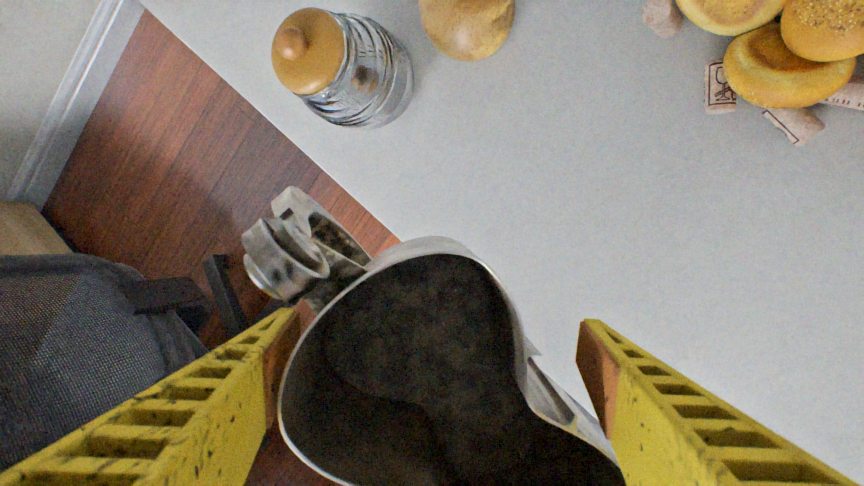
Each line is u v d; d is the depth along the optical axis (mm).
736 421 89
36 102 1760
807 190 402
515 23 480
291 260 91
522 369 116
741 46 377
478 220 498
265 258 91
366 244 1518
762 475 79
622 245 452
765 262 414
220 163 1705
